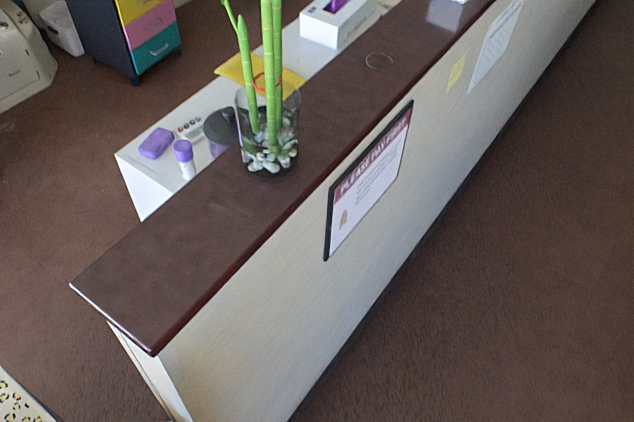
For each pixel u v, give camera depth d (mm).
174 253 727
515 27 1604
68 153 2445
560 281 2073
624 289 2056
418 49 1030
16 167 2385
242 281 819
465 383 1814
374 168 1072
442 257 2131
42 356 1844
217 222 761
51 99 2673
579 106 2721
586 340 1921
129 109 2638
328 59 1425
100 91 2718
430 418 1740
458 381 1818
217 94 1327
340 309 1490
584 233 2220
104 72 2814
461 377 1827
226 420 1104
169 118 1269
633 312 1995
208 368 878
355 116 907
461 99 1469
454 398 1782
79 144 2482
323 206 959
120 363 1834
